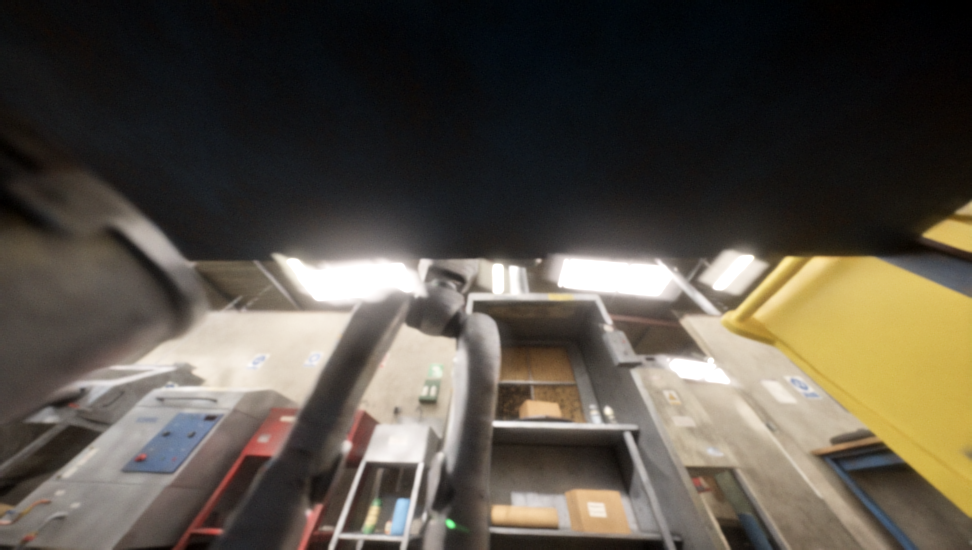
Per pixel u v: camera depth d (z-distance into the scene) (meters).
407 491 2.050
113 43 0.274
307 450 0.273
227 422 1.785
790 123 0.309
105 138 0.346
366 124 0.324
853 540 3.261
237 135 0.338
